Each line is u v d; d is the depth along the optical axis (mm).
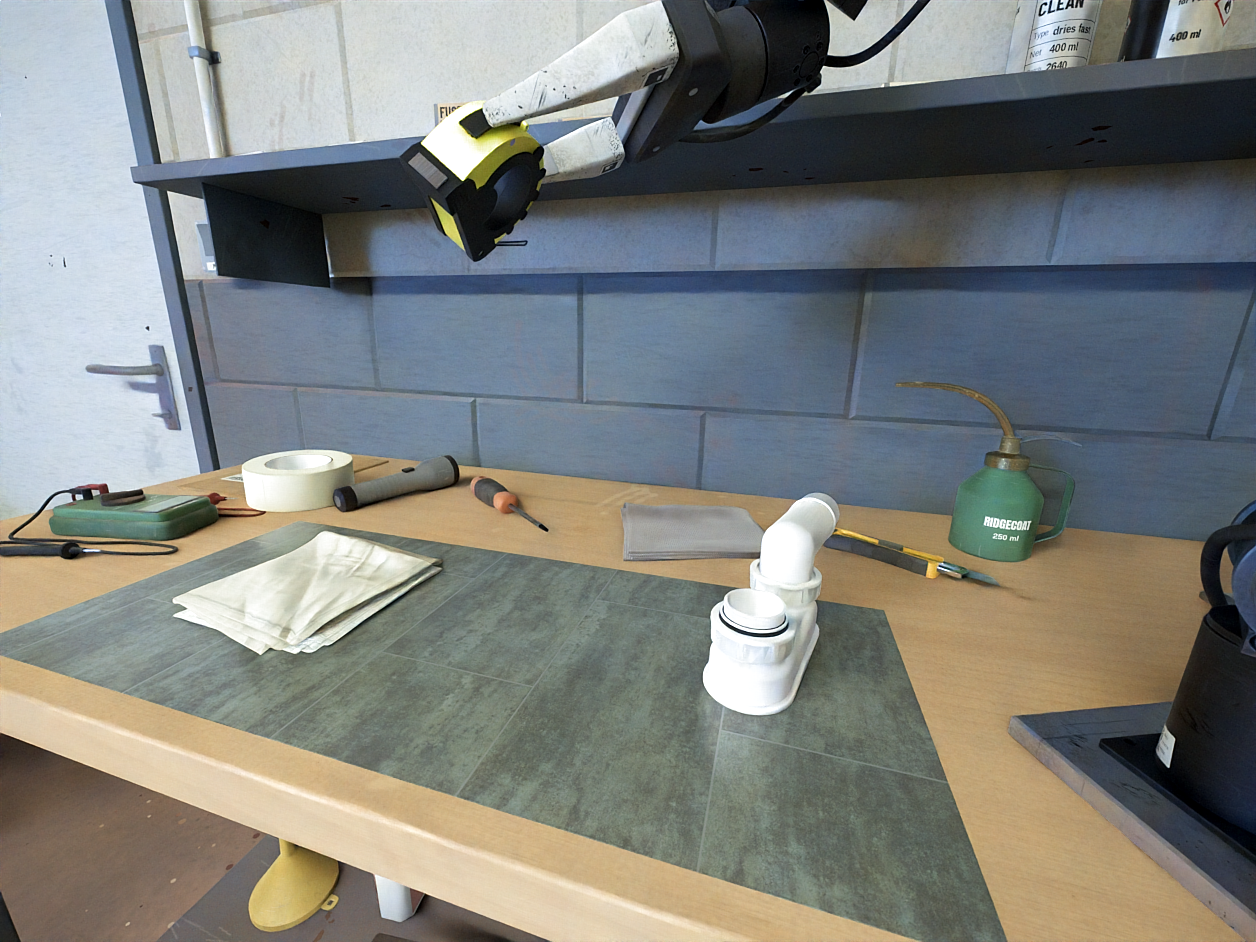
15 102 1030
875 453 717
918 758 289
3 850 1112
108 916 992
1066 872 229
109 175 1005
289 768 275
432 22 751
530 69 727
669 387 779
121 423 1174
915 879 224
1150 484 633
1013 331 636
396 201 780
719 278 721
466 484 796
